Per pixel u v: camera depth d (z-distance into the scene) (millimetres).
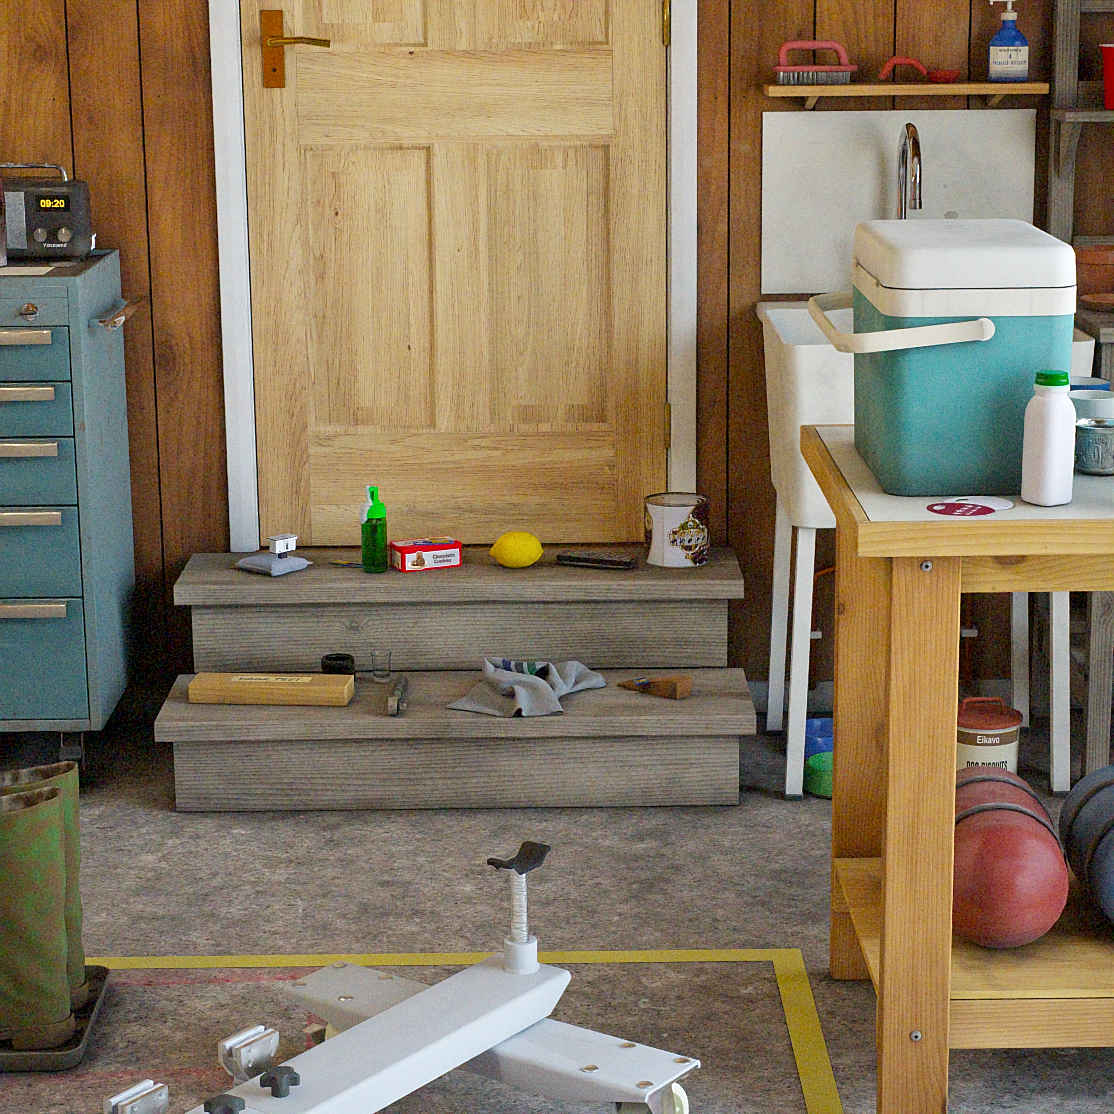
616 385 5175
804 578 4683
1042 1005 3381
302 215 5095
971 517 3175
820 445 3654
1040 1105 3497
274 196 5084
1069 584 3252
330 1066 3165
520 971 3447
